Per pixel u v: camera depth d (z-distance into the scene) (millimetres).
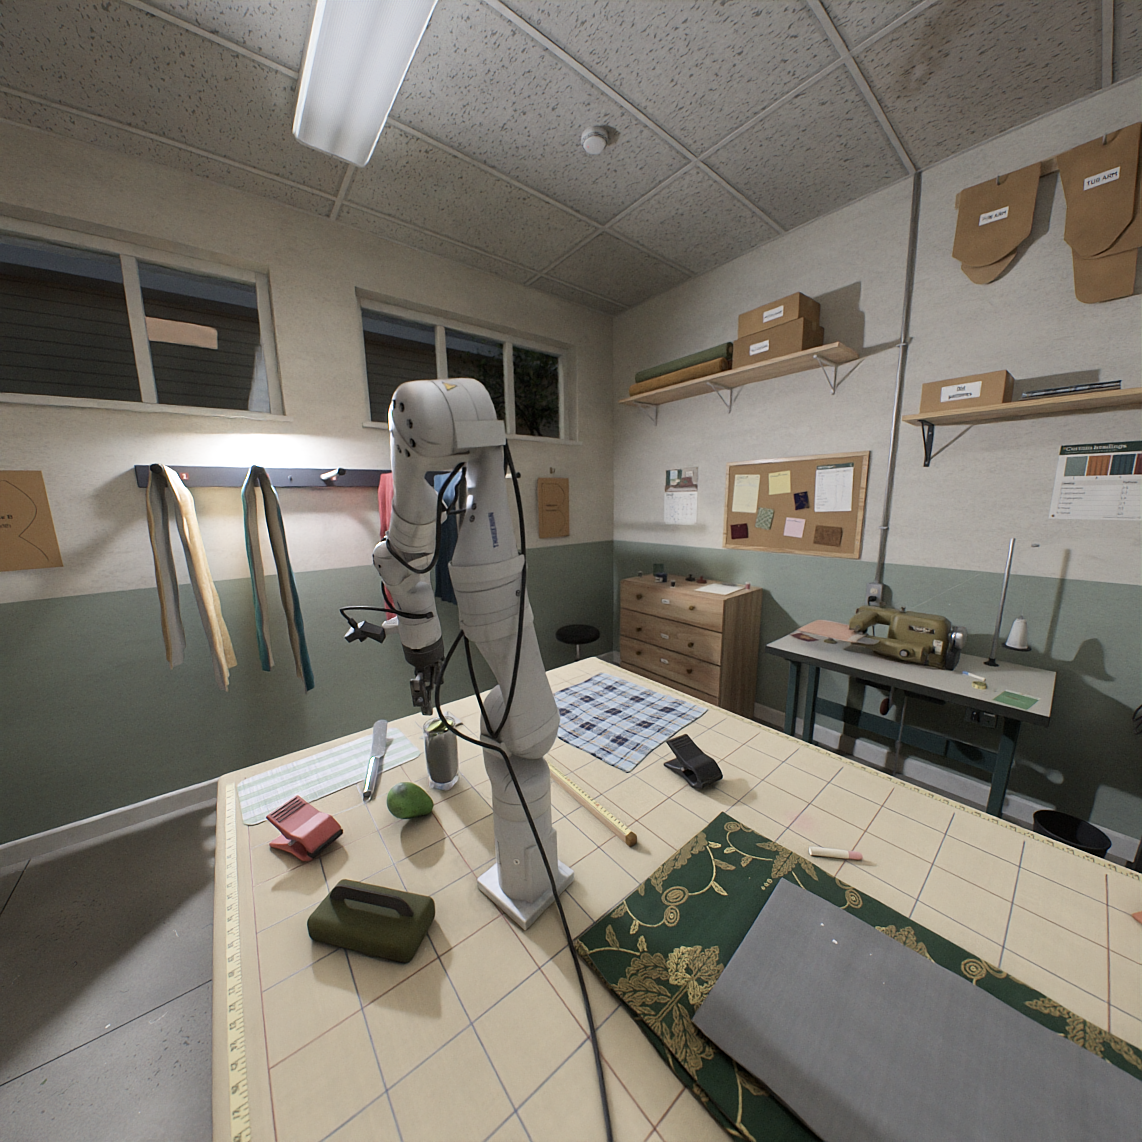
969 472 1908
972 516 1921
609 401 3553
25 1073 1044
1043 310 1656
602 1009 510
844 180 1945
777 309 2208
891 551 2189
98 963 1341
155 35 1228
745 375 2475
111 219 1681
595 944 573
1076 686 1723
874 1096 398
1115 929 569
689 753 951
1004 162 1671
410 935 568
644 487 3440
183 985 1287
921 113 1576
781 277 2421
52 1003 1216
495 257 2559
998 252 1695
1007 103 1515
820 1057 432
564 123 1634
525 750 578
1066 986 505
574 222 2249
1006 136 1653
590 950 565
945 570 2024
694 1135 397
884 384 2115
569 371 3369
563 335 3178
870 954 534
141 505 1869
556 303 3102
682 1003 501
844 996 488
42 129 1509
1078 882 647
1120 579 1594
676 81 1463
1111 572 1610
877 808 835
